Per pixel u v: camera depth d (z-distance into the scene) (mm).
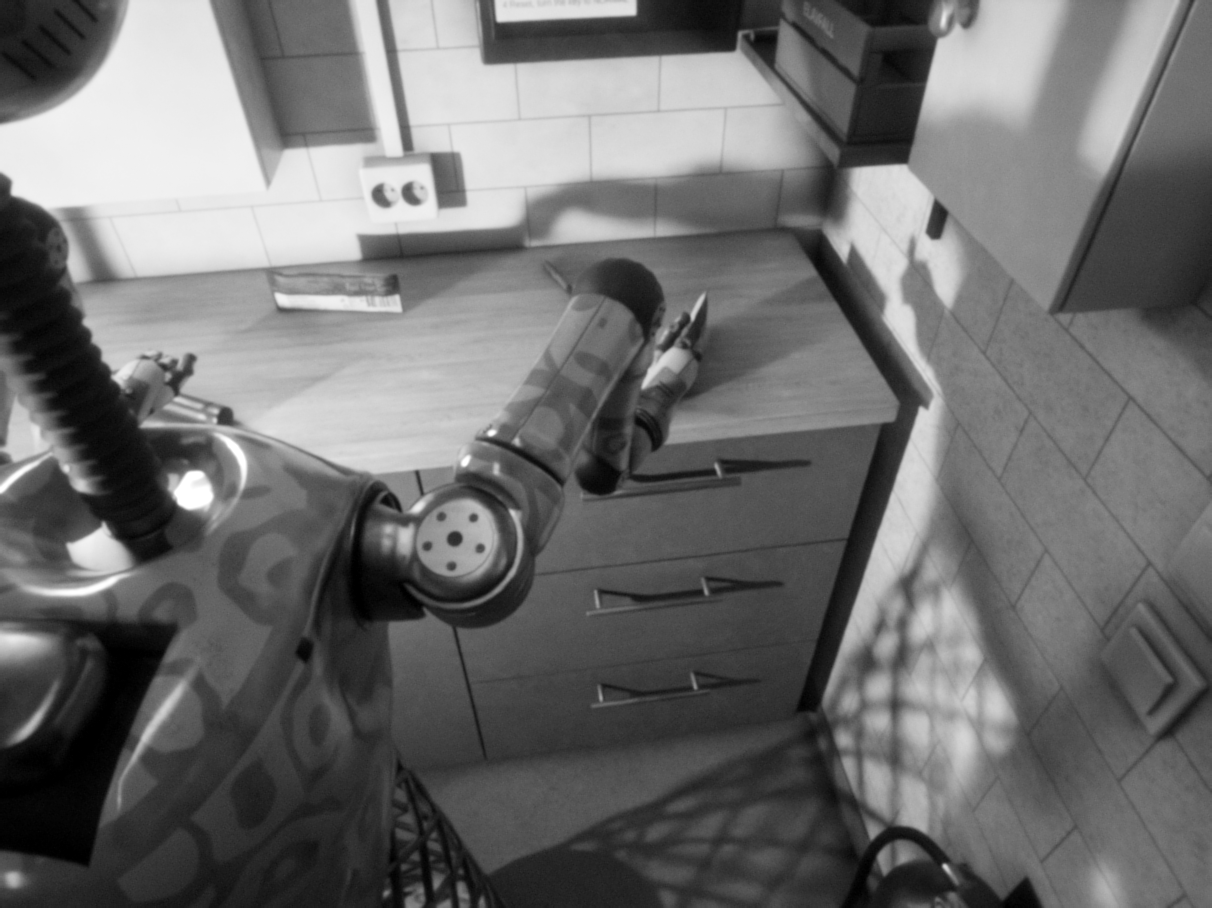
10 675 352
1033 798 884
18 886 319
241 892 380
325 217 1199
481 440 539
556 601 1191
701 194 1260
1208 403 604
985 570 938
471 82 1099
